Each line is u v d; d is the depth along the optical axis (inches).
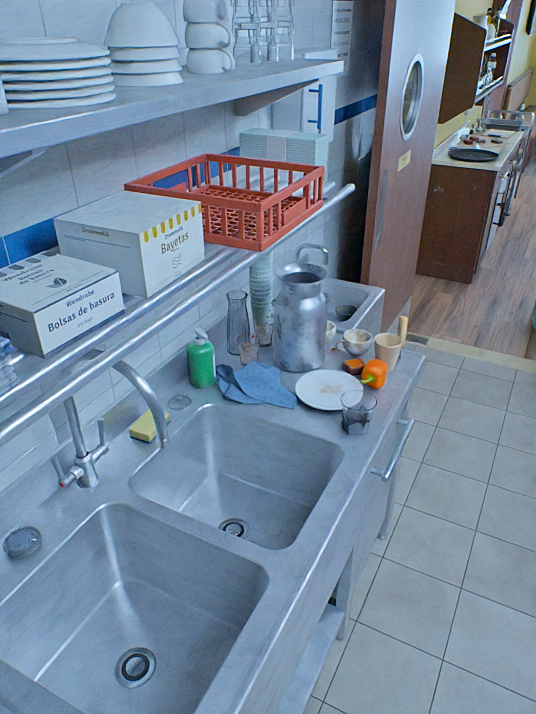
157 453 56.42
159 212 40.40
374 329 89.95
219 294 71.20
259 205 44.29
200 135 59.27
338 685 70.35
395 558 86.49
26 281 34.09
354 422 57.20
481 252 171.86
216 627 50.74
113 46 38.28
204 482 66.18
